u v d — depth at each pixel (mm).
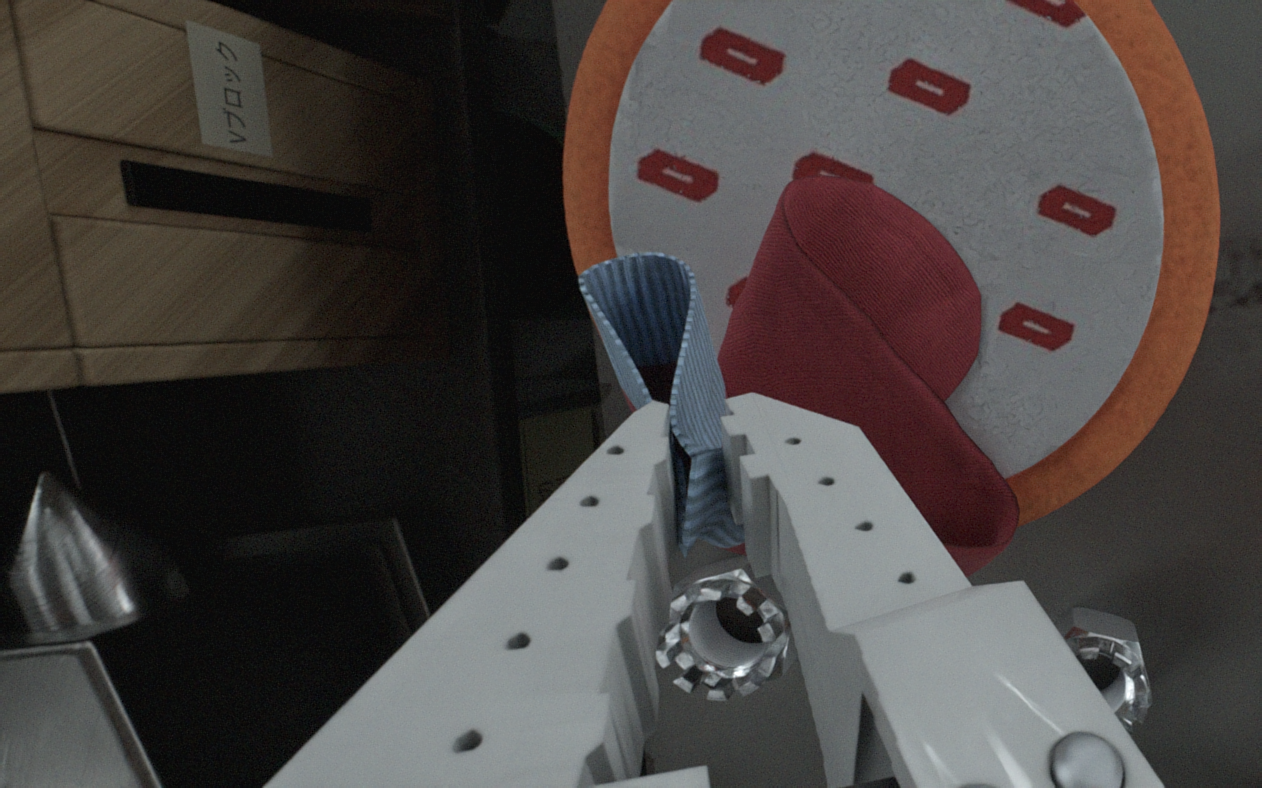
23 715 253
